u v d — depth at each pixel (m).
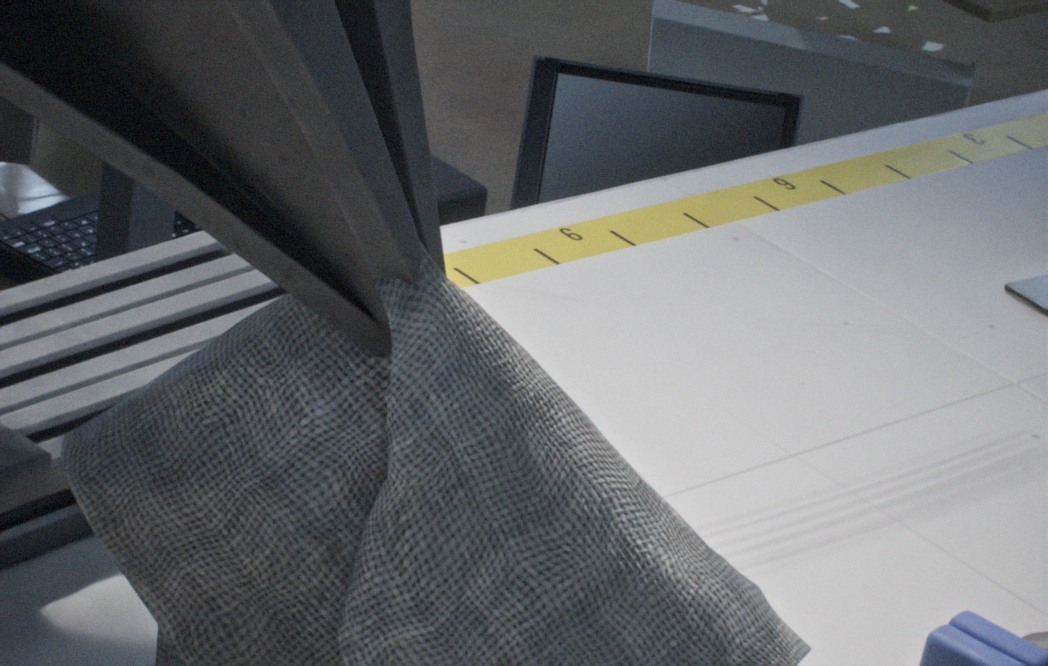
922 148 0.791
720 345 0.666
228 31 0.353
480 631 0.368
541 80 2.604
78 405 0.553
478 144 2.949
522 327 0.659
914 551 0.595
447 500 0.366
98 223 2.269
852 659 0.554
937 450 0.636
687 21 2.740
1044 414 0.660
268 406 0.380
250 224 0.364
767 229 0.728
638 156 2.616
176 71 0.358
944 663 0.521
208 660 0.385
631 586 0.371
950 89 2.713
